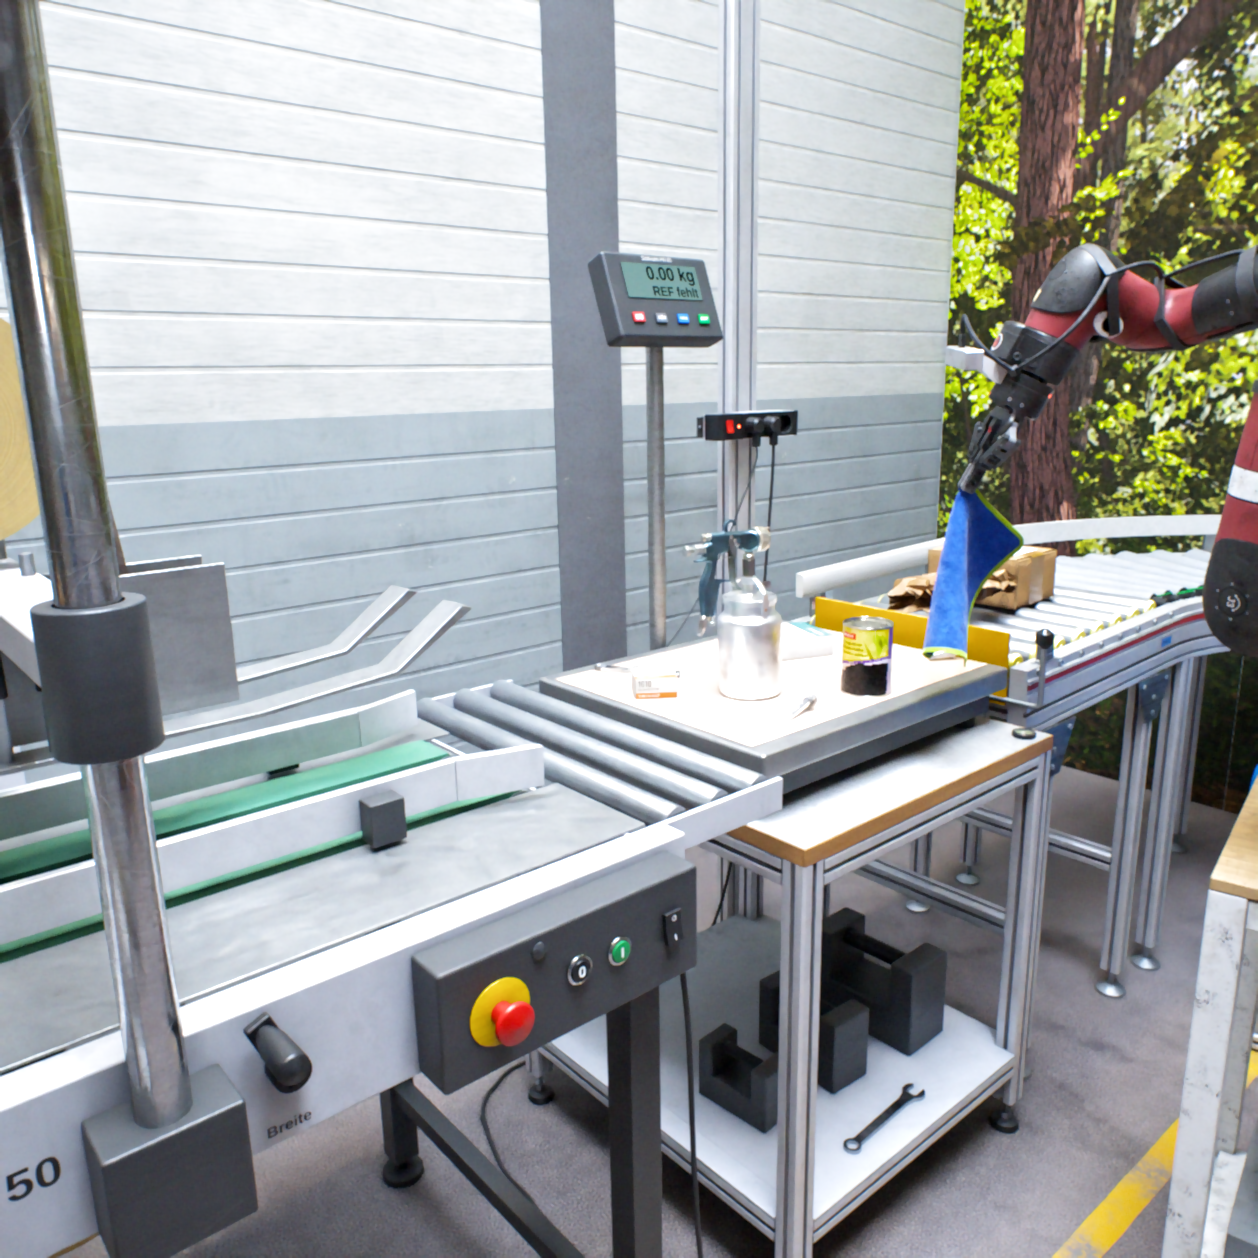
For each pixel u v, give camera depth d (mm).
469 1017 904
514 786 1196
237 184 1980
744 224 2038
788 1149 1416
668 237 2695
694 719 1464
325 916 955
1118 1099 1906
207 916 959
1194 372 2994
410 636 1181
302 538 2186
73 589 643
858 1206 1672
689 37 2628
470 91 2262
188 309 1961
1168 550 3134
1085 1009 2176
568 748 1412
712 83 2703
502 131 2329
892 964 1774
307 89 2035
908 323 3425
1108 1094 1919
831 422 3254
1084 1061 2012
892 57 3147
